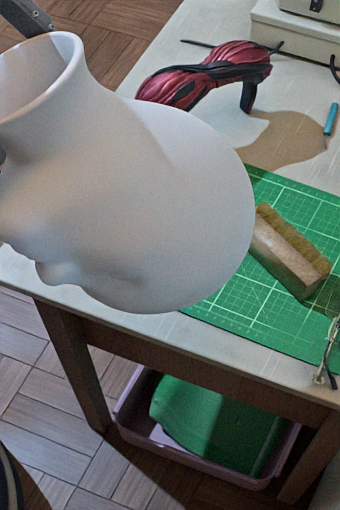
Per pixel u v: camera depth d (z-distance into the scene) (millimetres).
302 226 949
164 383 1562
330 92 1070
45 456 1546
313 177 993
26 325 1702
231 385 1092
